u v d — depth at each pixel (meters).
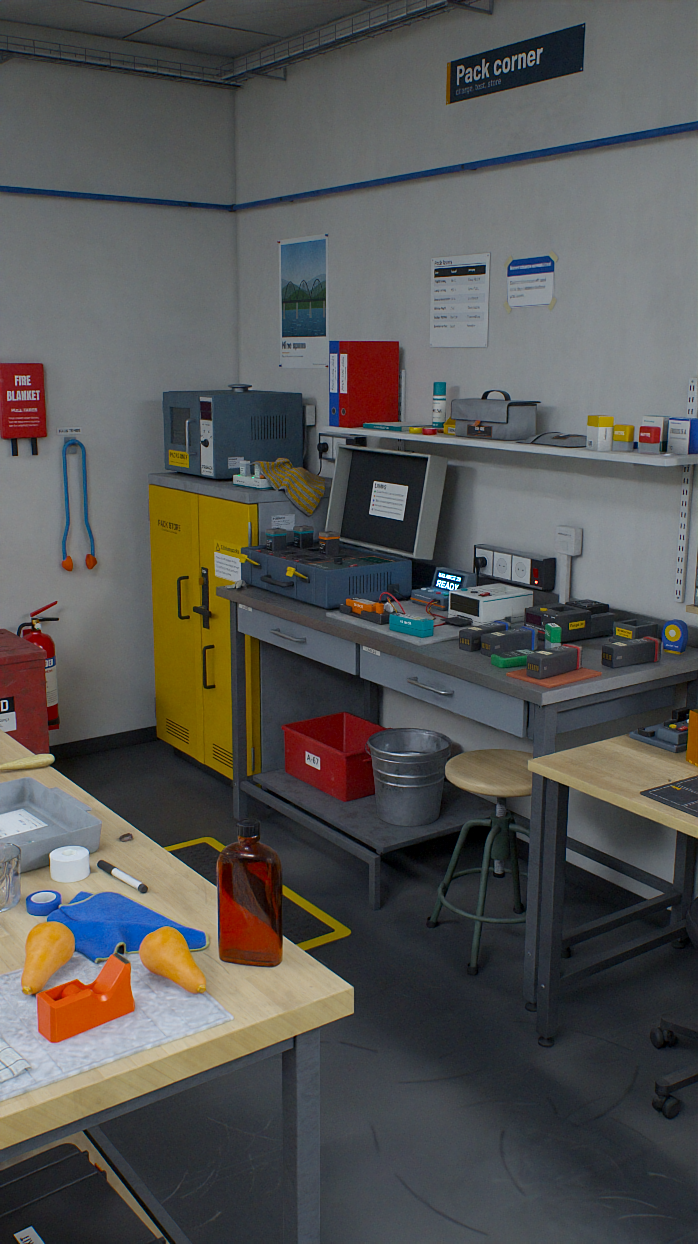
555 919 2.941
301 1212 1.707
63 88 4.587
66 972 1.678
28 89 4.511
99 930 1.769
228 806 4.595
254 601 4.008
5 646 4.496
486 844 3.390
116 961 1.574
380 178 4.294
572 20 3.486
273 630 3.923
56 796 2.210
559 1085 2.865
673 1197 2.488
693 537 3.368
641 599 3.552
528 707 3.087
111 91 4.698
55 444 4.831
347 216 4.480
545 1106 2.785
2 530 4.769
